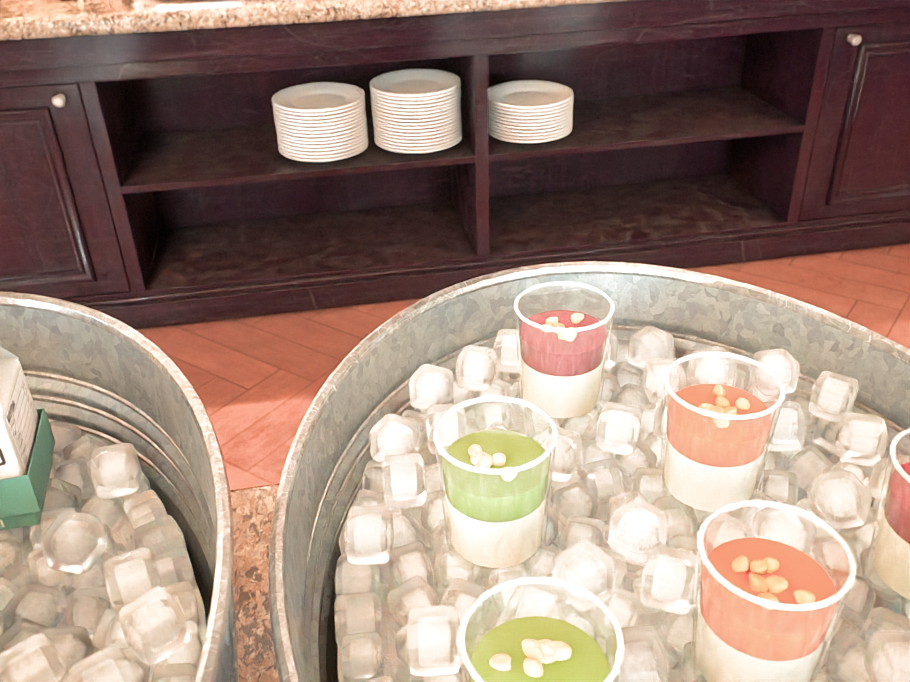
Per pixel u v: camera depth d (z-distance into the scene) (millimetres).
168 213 3073
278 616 369
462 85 2754
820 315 568
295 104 2639
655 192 3253
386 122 2640
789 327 586
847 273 2938
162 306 2724
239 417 2351
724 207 3121
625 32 2554
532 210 3147
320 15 2329
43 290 2653
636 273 629
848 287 2858
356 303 2837
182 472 509
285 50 2401
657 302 633
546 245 2904
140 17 2259
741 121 2876
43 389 584
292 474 447
